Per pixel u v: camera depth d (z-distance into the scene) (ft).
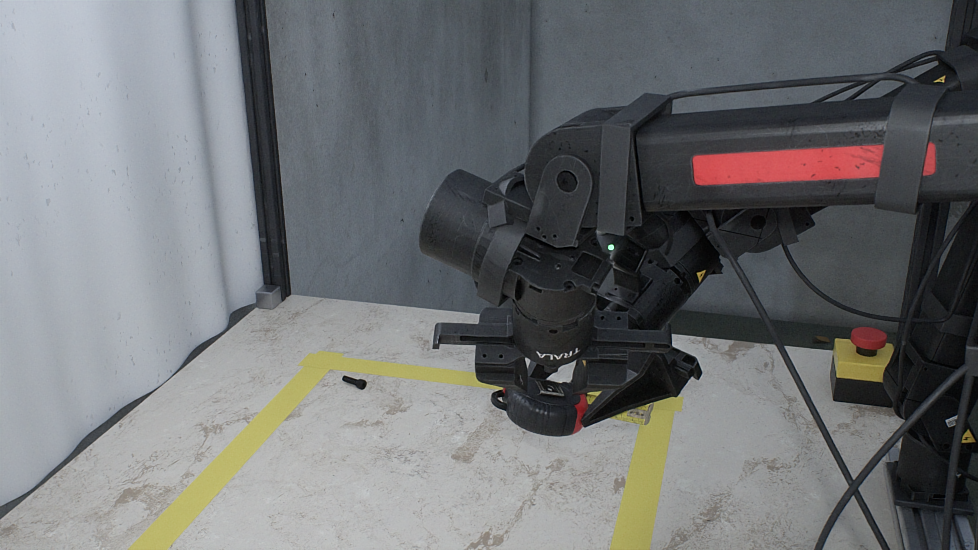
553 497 3.241
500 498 3.237
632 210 1.819
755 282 10.375
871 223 9.817
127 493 3.275
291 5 5.023
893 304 10.055
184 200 4.096
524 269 1.971
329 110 5.584
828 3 9.185
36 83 3.189
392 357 4.209
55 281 3.379
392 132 6.568
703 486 3.296
